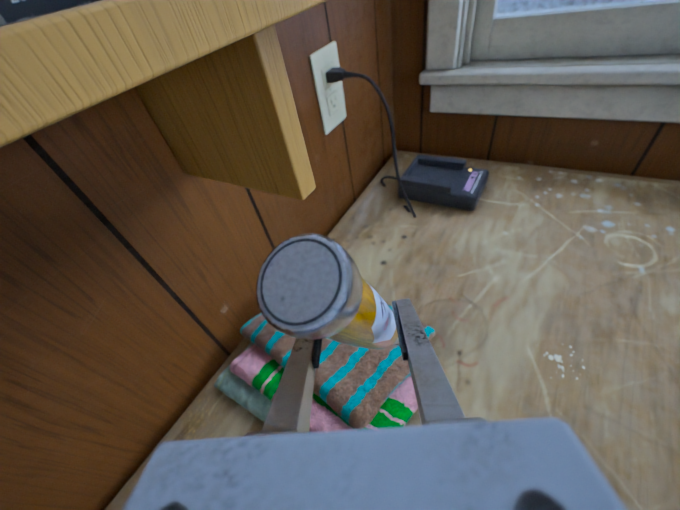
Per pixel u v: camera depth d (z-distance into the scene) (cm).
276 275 8.5
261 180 25.8
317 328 7.7
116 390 32.4
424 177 60.0
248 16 11.8
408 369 33.3
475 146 67.5
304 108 45.2
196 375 41.6
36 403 26.6
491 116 61.7
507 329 39.2
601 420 31.0
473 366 36.8
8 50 7.0
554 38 51.5
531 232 49.7
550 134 58.7
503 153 65.5
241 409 38.3
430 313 42.8
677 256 42.0
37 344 25.4
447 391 8.8
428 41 57.2
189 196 33.4
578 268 43.5
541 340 37.5
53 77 7.7
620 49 48.5
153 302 33.3
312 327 7.7
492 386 34.9
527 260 46.0
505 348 37.6
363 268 50.8
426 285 46.2
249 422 37.0
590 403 32.1
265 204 43.8
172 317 35.8
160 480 5.3
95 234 26.8
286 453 5.3
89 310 28.1
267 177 25.1
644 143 52.5
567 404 32.4
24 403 25.8
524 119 59.2
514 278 44.3
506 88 56.2
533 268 44.9
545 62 53.0
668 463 27.9
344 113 53.6
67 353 27.5
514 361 36.4
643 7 44.5
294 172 23.0
